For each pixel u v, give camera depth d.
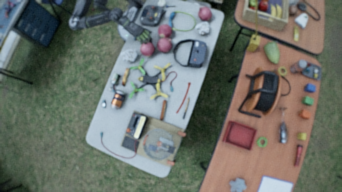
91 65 2.083
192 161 1.764
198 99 1.879
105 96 1.209
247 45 1.121
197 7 1.267
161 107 1.153
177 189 1.723
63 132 1.973
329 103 1.696
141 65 1.223
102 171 1.837
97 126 1.175
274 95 0.837
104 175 1.826
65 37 2.235
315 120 1.685
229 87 1.867
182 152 1.793
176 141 1.088
